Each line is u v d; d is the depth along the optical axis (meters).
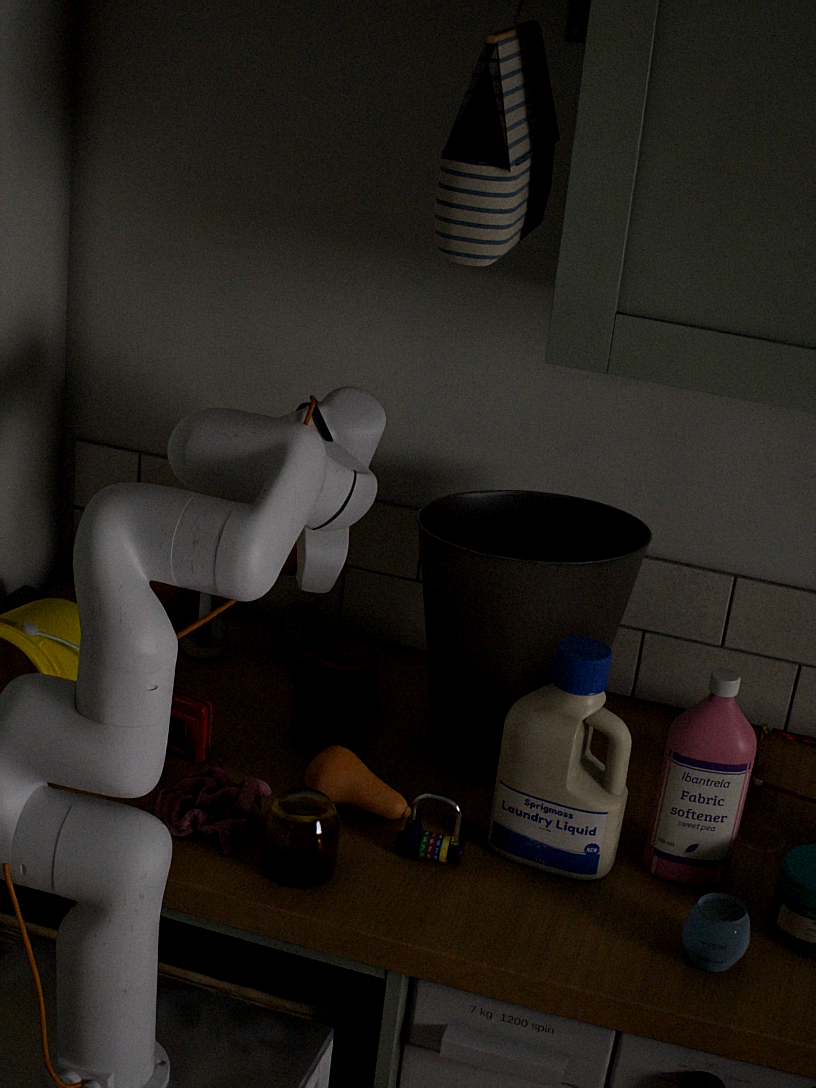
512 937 1.671
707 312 1.647
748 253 1.613
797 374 1.632
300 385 2.157
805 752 2.059
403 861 1.780
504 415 2.081
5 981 1.722
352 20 1.962
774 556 2.031
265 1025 1.697
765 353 1.635
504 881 1.760
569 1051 1.686
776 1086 1.621
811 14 1.511
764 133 1.566
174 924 2.201
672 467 2.034
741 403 1.977
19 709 1.453
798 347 1.622
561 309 1.687
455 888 1.742
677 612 2.089
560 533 1.999
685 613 2.086
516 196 1.628
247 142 2.061
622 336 1.677
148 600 1.435
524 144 1.643
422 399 2.109
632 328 1.670
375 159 2.016
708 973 1.636
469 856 1.798
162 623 1.436
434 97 1.964
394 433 2.138
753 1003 1.596
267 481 1.473
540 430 2.073
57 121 2.086
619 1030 1.604
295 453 1.493
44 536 2.307
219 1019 1.700
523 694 1.881
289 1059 1.652
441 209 1.628
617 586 1.857
